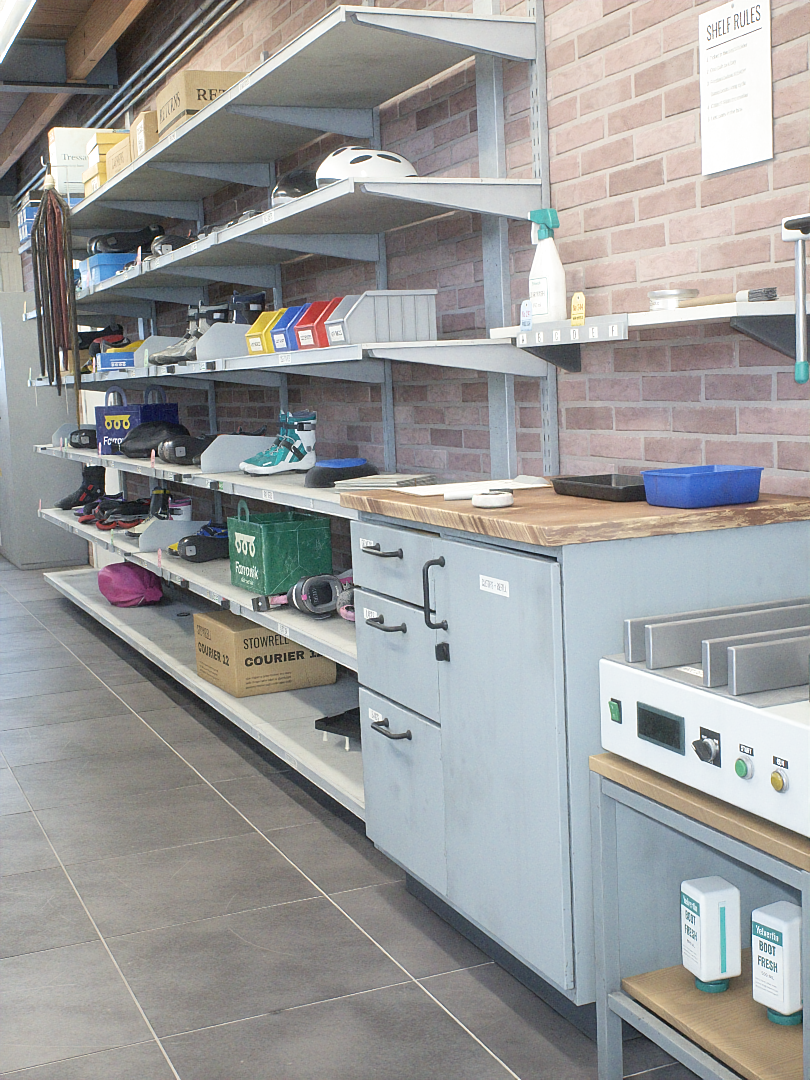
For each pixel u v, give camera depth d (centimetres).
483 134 342.6
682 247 274.3
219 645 456.2
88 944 288.2
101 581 650.0
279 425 439.1
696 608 229.9
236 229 379.6
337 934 287.5
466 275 363.6
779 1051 194.1
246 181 494.9
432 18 304.6
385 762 293.4
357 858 332.6
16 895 318.3
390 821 293.8
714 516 228.2
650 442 290.6
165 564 507.9
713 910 210.4
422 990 259.4
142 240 591.1
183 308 637.7
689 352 274.7
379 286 412.9
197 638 478.2
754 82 248.1
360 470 371.9
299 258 483.5
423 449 400.1
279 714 421.6
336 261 450.4
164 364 514.4
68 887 322.0
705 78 261.1
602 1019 220.4
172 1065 235.3
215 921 297.5
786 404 249.3
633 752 207.4
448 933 285.3
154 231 592.8
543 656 223.7
